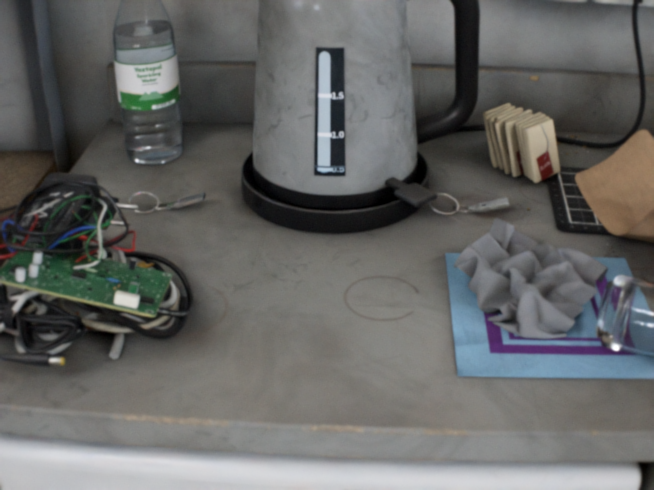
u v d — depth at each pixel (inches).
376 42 25.92
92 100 37.07
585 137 35.26
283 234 28.10
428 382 21.53
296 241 27.70
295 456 22.36
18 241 22.55
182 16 34.77
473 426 20.07
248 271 26.13
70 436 20.89
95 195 24.22
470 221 28.85
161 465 22.24
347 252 27.10
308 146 27.14
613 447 19.96
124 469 22.34
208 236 28.00
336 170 27.33
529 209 29.50
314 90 26.28
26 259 21.20
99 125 37.72
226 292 25.13
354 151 27.15
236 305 24.54
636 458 20.13
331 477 22.00
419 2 33.89
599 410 20.45
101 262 22.31
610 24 33.76
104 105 37.17
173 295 24.04
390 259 26.72
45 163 36.83
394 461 22.18
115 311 21.56
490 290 23.88
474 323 23.63
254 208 29.24
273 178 28.46
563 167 32.36
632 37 33.98
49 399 20.82
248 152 33.80
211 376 21.74
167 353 22.56
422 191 27.33
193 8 34.56
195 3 34.44
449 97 35.23
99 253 23.12
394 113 27.39
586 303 24.42
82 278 20.92
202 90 35.72
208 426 20.30
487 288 23.89
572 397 20.91
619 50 34.34
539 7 33.63
